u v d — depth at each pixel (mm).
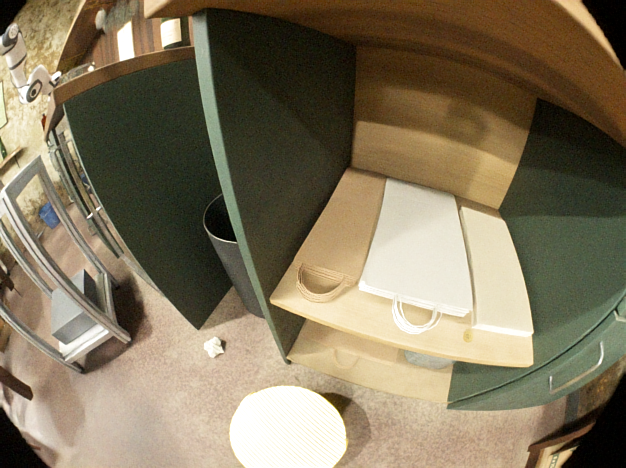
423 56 400
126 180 391
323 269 374
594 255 110
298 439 318
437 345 271
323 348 614
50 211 1194
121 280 915
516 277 318
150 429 399
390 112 542
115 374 530
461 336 273
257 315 802
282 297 361
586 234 139
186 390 561
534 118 313
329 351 605
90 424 287
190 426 454
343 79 428
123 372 550
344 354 594
